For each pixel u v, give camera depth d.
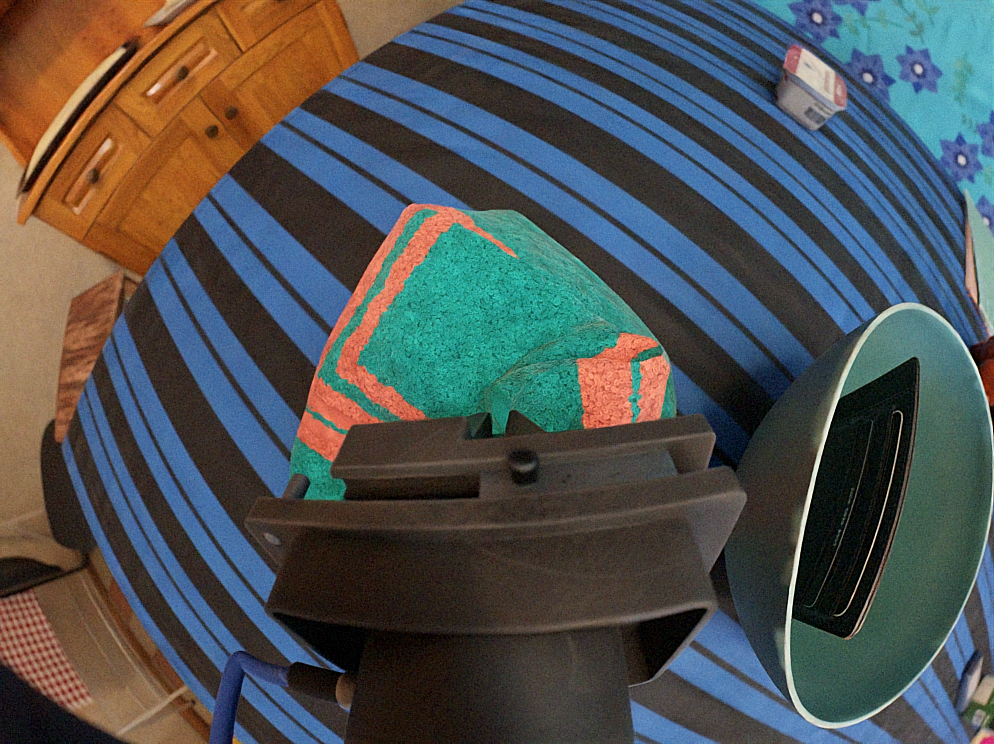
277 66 0.627
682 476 0.064
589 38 0.273
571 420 0.135
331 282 0.234
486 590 0.055
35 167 0.259
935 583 0.076
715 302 0.213
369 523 0.066
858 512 0.093
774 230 0.220
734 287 0.214
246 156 0.272
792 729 0.137
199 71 0.472
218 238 0.254
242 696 0.178
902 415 0.087
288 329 0.230
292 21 0.551
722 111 0.246
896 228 0.213
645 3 0.291
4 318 0.461
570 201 0.233
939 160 0.226
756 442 0.133
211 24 0.405
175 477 0.216
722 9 0.292
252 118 0.687
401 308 0.178
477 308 0.174
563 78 0.260
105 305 0.455
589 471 0.073
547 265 0.192
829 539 0.104
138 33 0.377
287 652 0.187
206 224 0.259
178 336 0.239
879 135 0.238
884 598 0.104
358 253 0.237
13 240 0.405
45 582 0.396
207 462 0.217
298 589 0.057
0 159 0.243
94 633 0.718
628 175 0.235
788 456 0.096
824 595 0.088
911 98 0.204
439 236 0.177
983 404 0.070
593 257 0.224
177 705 0.723
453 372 0.168
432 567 0.060
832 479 0.122
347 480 0.088
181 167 0.606
